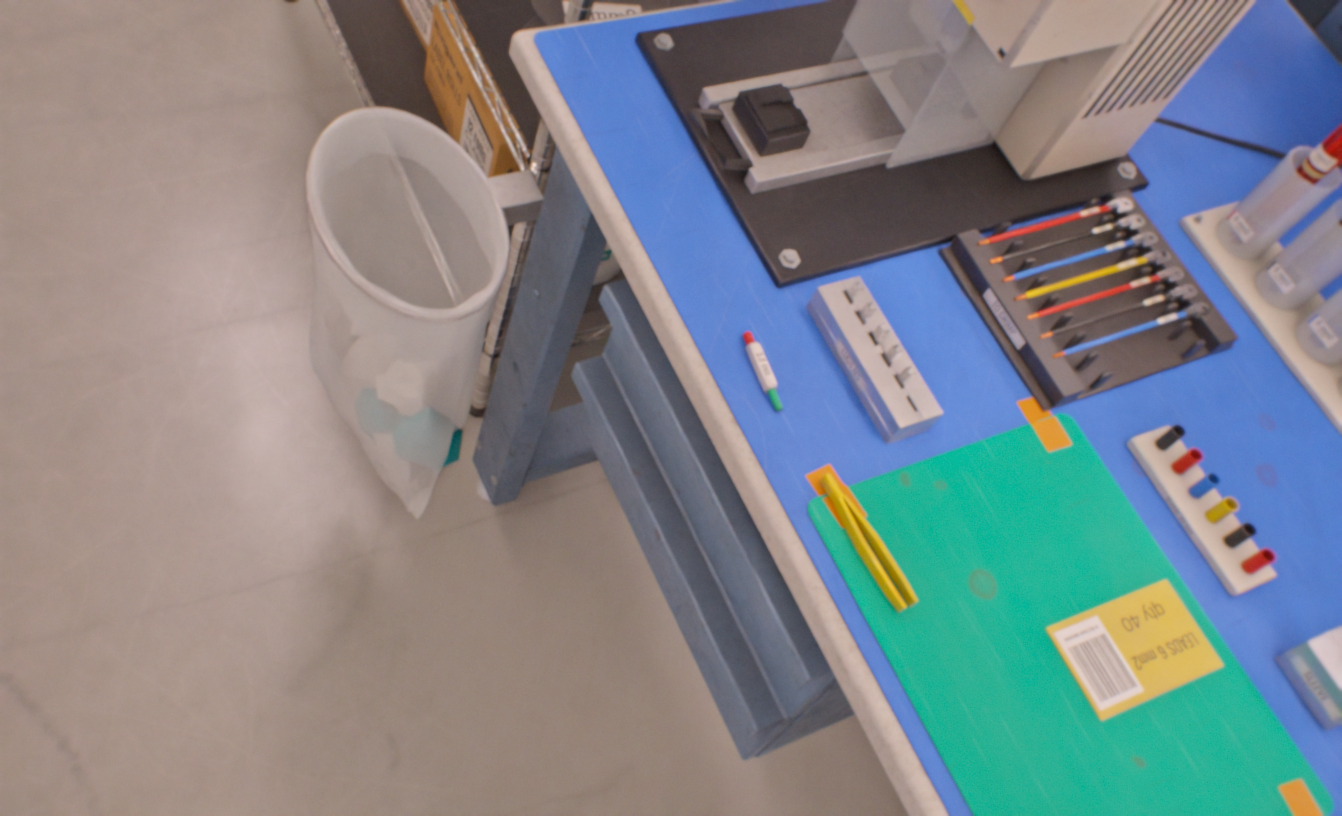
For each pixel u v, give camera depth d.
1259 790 0.993
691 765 1.802
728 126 1.183
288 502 1.849
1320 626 1.088
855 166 1.200
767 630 1.103
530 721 1.776
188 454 1.848
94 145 2.070
